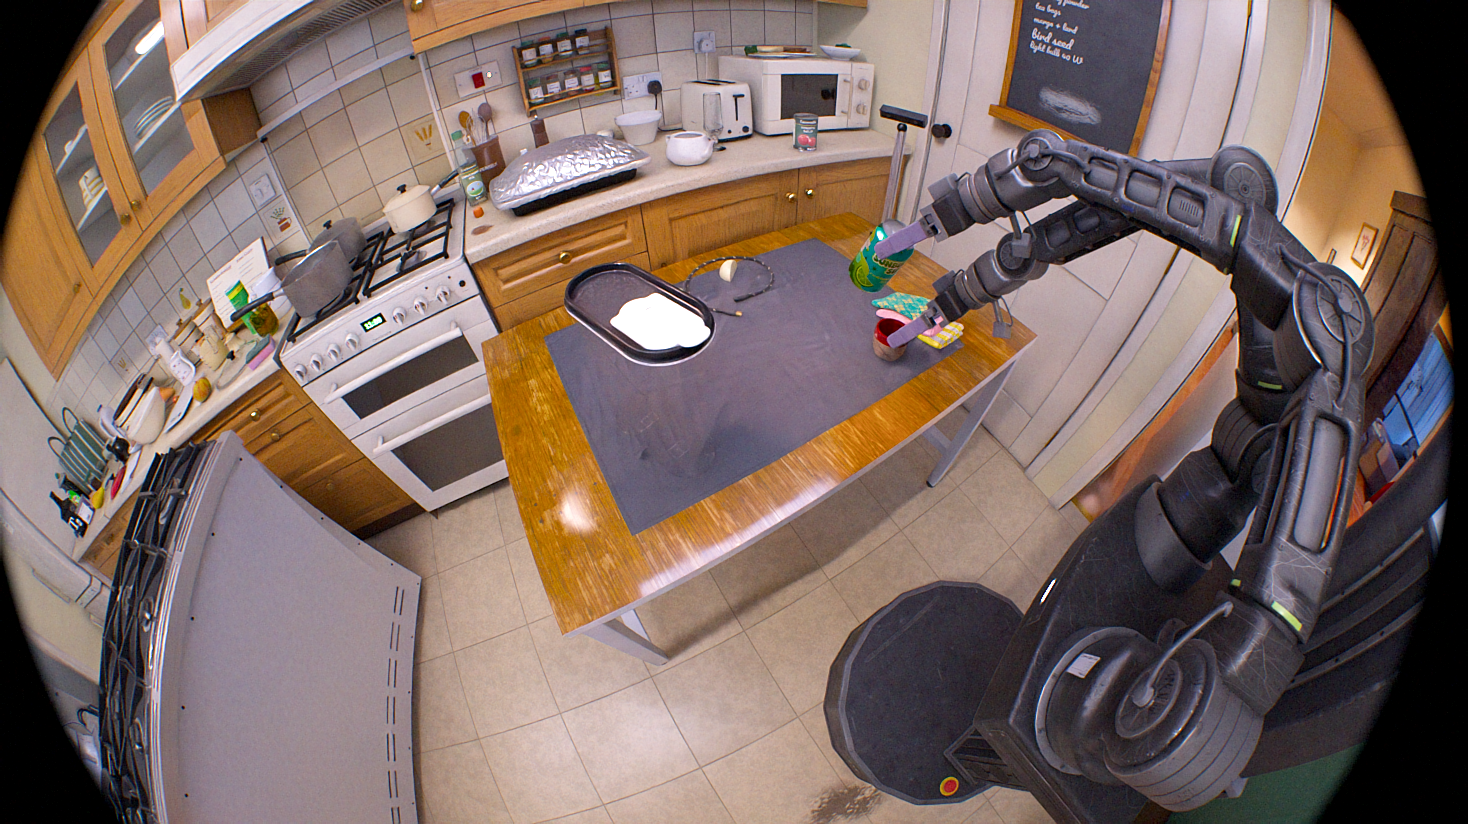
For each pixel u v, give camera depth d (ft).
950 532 4.090
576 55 3.375
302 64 1.765
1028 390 4.101
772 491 2.009
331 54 1.915
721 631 3.624
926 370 2.484
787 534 4.258
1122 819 0.418
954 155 3.685
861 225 3.784
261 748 0.905
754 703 3.147
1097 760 0.494
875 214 4.637
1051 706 0.763
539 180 2.802
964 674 2.466
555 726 2.971
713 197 3.523
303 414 2.619
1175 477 1.035
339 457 3.116
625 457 2.173
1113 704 0.533
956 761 1.983
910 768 2.050
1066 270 3.108
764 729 2.976
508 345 2.840
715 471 2.096
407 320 2.759
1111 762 0.394
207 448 1.478
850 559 4.020
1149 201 0.699
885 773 2.058
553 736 2.901
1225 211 0.459
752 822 2.372
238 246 2.382
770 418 2.298
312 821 0.882
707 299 3.034
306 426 2.714
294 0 0.865
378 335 2.674
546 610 3.761
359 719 2.017
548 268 3.241
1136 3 1.046
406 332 2.803
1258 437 0.633
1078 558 1.153
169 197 1.073
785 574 3.972
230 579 1.324
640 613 3.761
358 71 2.124
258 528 1.733
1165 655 0.428
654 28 3.511
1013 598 3.480
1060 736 0.647
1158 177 0.633
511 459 2.188
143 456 1.445
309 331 2.378
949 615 2.810
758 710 3.100
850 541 4.151
